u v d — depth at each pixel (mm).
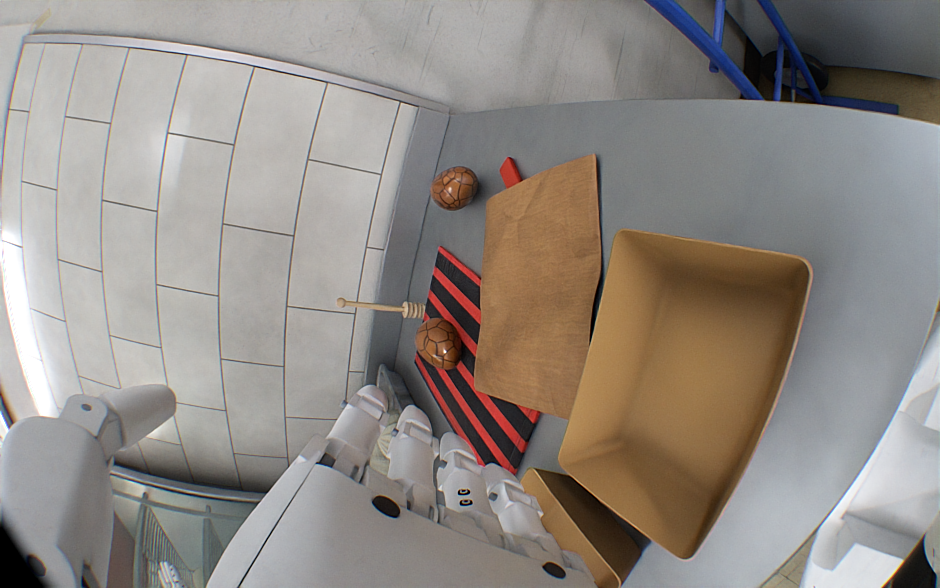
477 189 358
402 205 475
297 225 421
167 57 279
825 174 109
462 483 94
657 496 129
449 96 485
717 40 425
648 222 188
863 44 483
